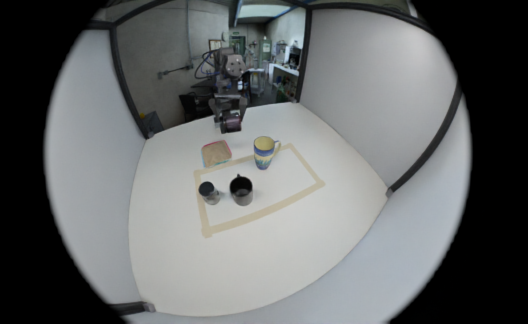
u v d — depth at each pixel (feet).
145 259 0.715
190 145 2.194
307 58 2.555
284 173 1.814
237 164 1.914
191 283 0.694
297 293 0.654
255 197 1.546
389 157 1.426
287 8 5.954
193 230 1.178
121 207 0.972
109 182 0.868
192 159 1.954
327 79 2.322
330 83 2.295
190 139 2.317
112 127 1.083
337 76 2.031
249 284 0.787
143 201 1.304
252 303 0.606
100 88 0.615
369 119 1.702
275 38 11.087
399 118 1.067
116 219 0.759
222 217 1.338
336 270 0.726
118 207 0.904
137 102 3.421
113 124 1.109
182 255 0.927
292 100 3.533
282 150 2.145
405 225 0.405
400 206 0.737
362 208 1.322
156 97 4.360
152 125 3.308
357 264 0.570
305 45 2.252
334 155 2.086
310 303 0.399
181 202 1.414
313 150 2.164
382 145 1.547
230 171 1.819
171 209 1.319
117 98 1.157
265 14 8.100
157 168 1.771
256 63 8.517
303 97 3.364
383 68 0.992
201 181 1.673
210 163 1.849
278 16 8.122
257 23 11.981
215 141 2.276
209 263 0.924
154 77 3.758
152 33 2.254
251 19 9.815
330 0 2.282
